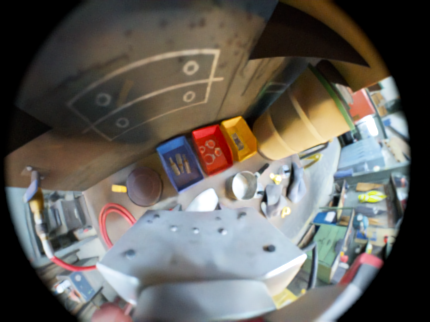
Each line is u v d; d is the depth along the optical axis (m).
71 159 0.133
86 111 0.096
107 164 0.267
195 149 0.421
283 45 0.082
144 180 0.338
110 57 0.060
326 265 0.439
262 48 0.115
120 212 0.300
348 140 2.390
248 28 0.085
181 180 0.384
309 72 0.144
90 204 0.279
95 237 0.732
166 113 0.236
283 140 0.336
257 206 0.412
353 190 1.164
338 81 0.138
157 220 0.080
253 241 0.053
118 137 0.207
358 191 0.979
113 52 0.057
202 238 0.061
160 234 0.061
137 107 0.169
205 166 0.364
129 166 0.362
